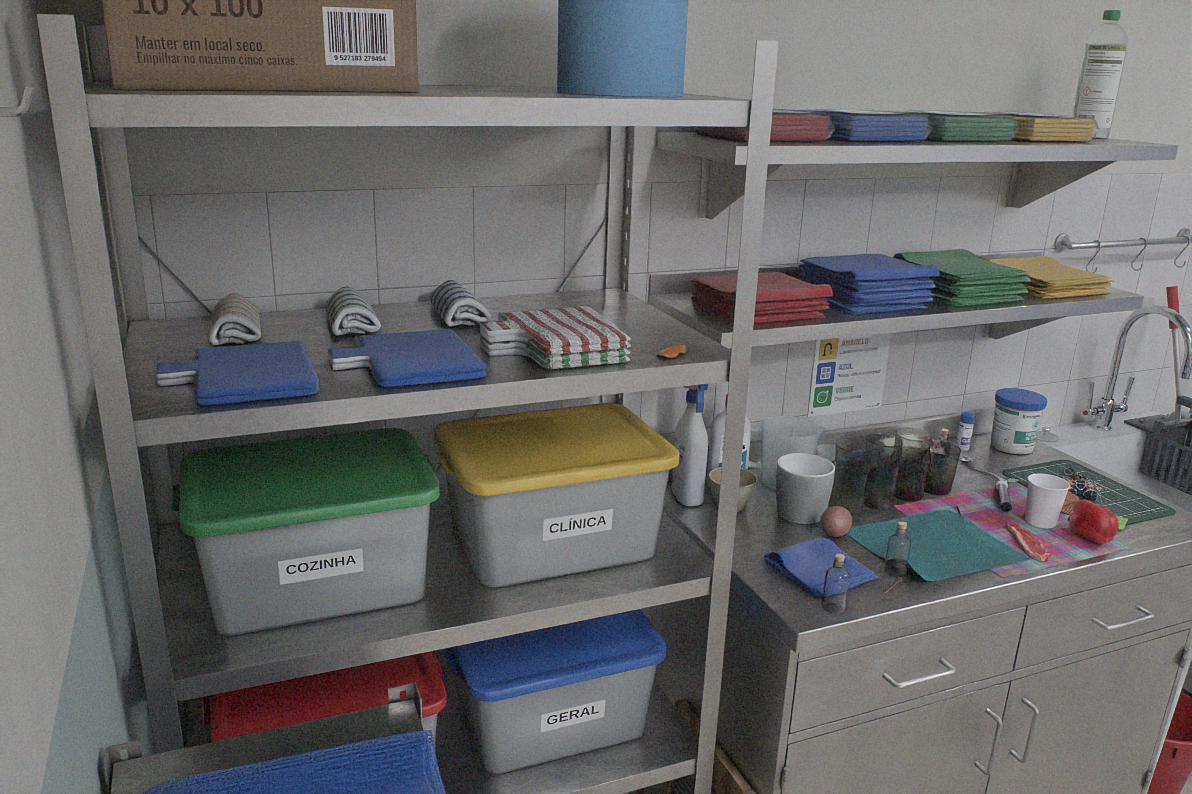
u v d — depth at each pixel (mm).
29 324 939
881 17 1895
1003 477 2116
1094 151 1831
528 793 1596
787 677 1558
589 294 1800
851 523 1813
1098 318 2429
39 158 1096
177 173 1506
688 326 1603
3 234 865
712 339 1676
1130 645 1916
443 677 1890
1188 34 2225
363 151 1603
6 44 969
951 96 2024
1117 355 2411
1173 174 2361
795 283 1807
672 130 1799
